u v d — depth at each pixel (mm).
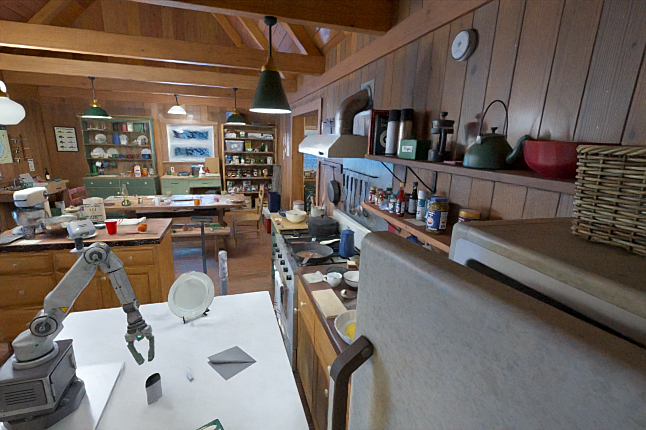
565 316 244
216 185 6773
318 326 1659
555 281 350
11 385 1019
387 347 410
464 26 1427
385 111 1894
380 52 2162
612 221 393
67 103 6115
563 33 1009
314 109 3891
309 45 3465
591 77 936
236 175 7349
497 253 427
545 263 362
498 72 1256
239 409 1202
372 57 2283
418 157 1543
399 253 381
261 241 5394
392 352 400
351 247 2339
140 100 6422
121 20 6035
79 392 1181
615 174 385
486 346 270
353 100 2367
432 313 329
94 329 1653
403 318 374
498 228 477
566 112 1009
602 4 902
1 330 2413
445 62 1560
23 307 2431
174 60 3070
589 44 938
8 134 5105
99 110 4227
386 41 2076
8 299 2372
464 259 487
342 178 2830
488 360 270
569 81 997
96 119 6071
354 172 2742
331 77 3200
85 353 1473
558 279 347
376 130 1874
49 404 1071
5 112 2293
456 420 308
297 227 3078
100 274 2511
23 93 5490
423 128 1759
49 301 1066
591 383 200
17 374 1034
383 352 419
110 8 5944
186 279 1742
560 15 1017
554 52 1041
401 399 389
